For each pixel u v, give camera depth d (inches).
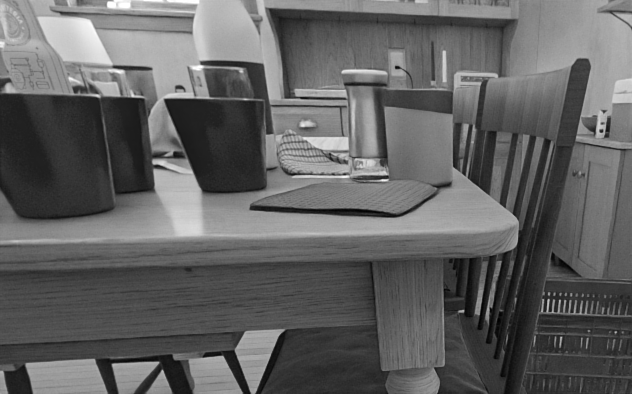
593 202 88.45
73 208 15.57
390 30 104.01
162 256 13.82
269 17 92.18
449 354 31.22
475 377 29.23
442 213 17.22
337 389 27.25
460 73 105.22
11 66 21.30
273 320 18.27
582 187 92.09
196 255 13.97
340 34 102.81
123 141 19.05
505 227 15.63
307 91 94.32
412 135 21.33
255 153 20.40
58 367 67.16
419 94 20.57
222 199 19.09
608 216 82.22
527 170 29.96
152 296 17.10
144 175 20.25
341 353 30.49
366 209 16.49
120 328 17.42
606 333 57.12
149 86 102.28
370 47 104.81
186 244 13.79
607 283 67.33
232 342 21.49
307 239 14.30
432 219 16.27
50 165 14.71
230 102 18.77
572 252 99.40
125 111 18.74
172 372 42.59
